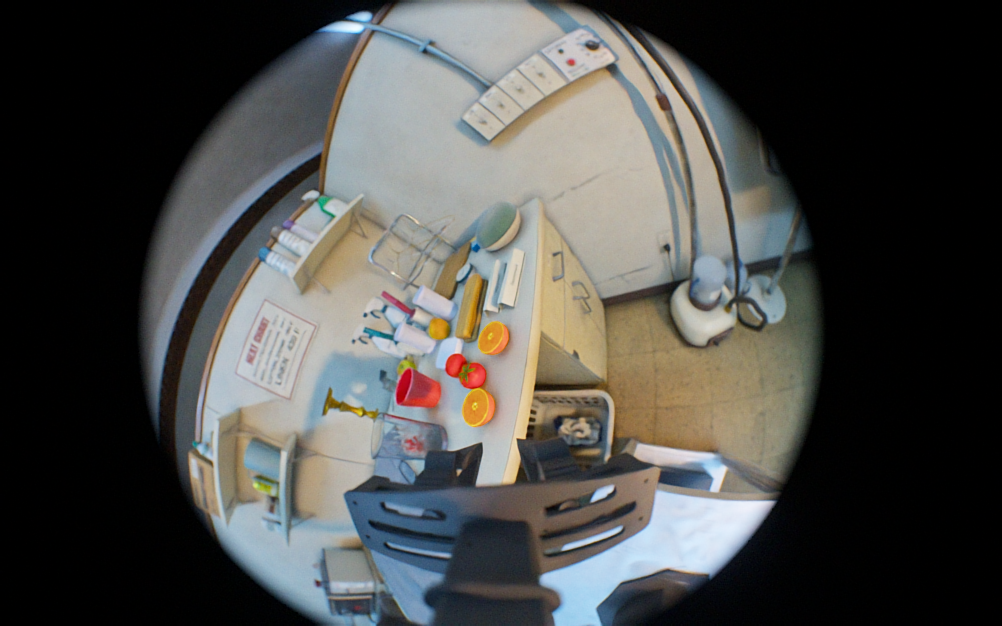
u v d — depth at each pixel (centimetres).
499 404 31.0
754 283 27.4
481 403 30.0
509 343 35.9
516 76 17.5
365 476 57.2
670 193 33.4
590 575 9.3
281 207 122.6
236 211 52.0
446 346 50.3
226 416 19.4
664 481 30.9
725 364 38.5
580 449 79.8
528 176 50.0
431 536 5.5
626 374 80.4
